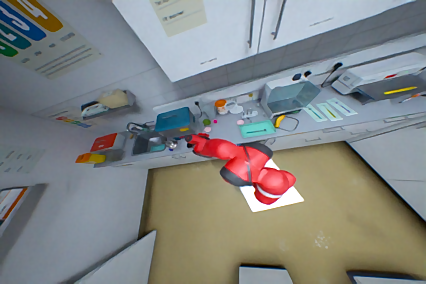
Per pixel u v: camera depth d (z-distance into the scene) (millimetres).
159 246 1413
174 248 1360
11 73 606
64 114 957
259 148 316
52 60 566
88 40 507
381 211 1055
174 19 308
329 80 913
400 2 336
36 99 787
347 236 1037
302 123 812
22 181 805
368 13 342
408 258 896
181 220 1491
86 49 537
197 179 1711
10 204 682
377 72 684
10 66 573
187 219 1477
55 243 860
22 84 671
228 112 1067
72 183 1038
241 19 323
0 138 774
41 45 505
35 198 835
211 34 350
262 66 724
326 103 836
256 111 937
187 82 780
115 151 1248
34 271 752
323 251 1033
